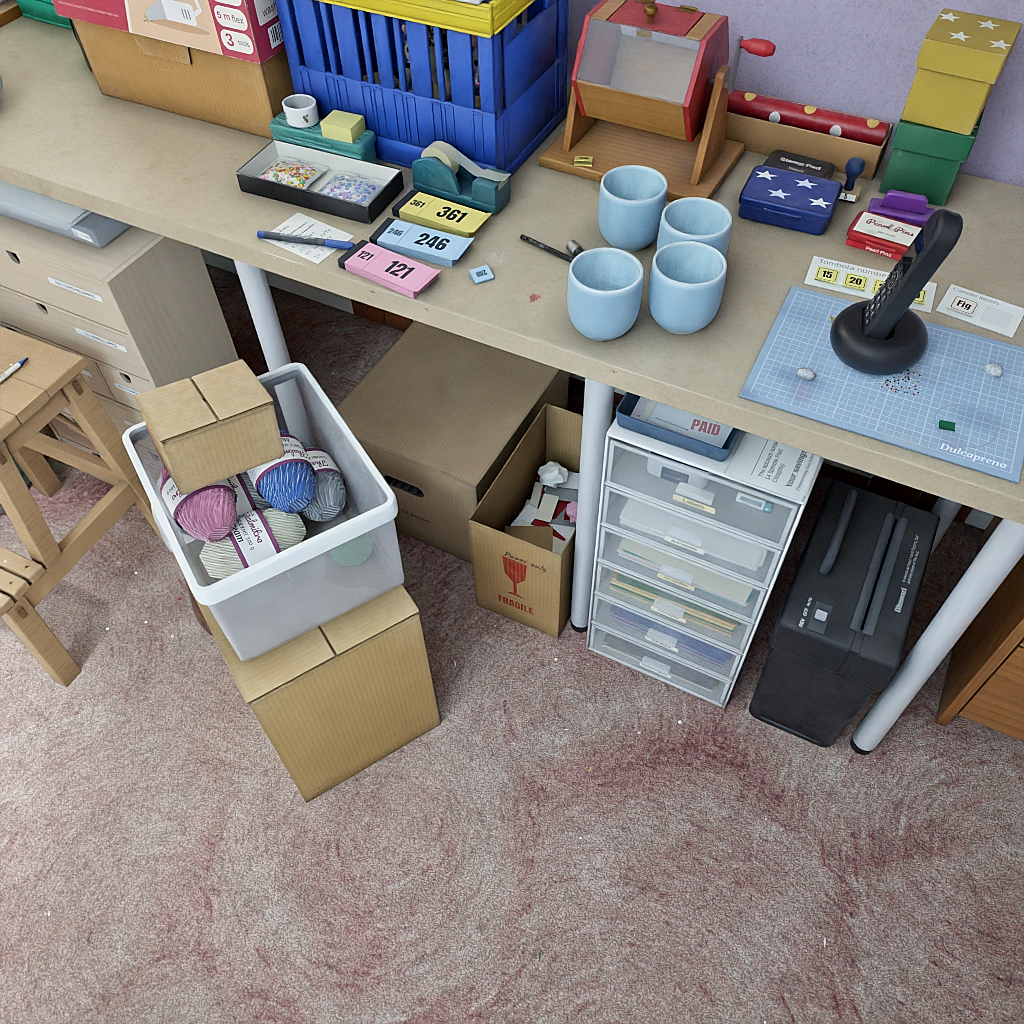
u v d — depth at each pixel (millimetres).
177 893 1375
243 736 1535
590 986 1283
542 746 1512
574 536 1461
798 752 1496
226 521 1198
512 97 1201
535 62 1225
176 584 1735
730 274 1134
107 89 1449
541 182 1275
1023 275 1121
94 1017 1272
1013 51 1176
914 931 1320
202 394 1171
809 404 982
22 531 1429
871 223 1159
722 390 1003
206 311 1512
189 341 1501
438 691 1580
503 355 1739
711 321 1078
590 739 1518
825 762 1484
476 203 1222
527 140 1292
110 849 1419
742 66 1355
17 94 1471
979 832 1408
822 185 1193
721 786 1463
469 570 1741
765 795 1452
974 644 1463
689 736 1518
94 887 1383
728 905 1348
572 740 1518
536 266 1153
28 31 1619
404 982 1292
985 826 1413
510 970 1299
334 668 1219
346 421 1635
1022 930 1318
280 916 1351
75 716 1565
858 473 1700
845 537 1367
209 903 1365
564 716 1546
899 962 1295
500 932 1331
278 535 1241
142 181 1298
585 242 1183
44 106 1444
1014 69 1190
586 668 1603
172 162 1329
